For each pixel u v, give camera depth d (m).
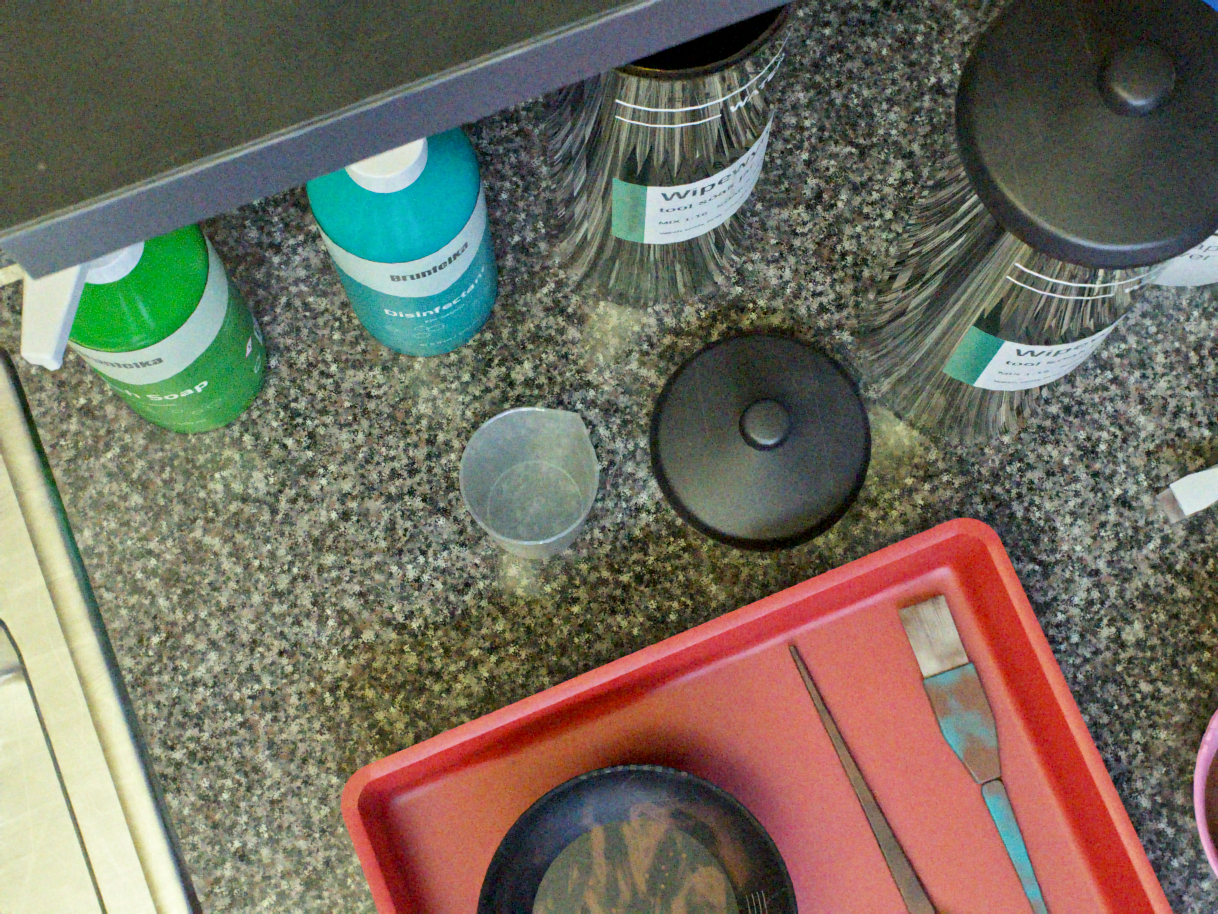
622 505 0.904
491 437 0.910
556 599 0.895
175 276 0.761
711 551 0.900
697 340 0.920
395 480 0.905
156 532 0.900
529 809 0.815
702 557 0.899
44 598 0.891
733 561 0.899
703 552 0.900
